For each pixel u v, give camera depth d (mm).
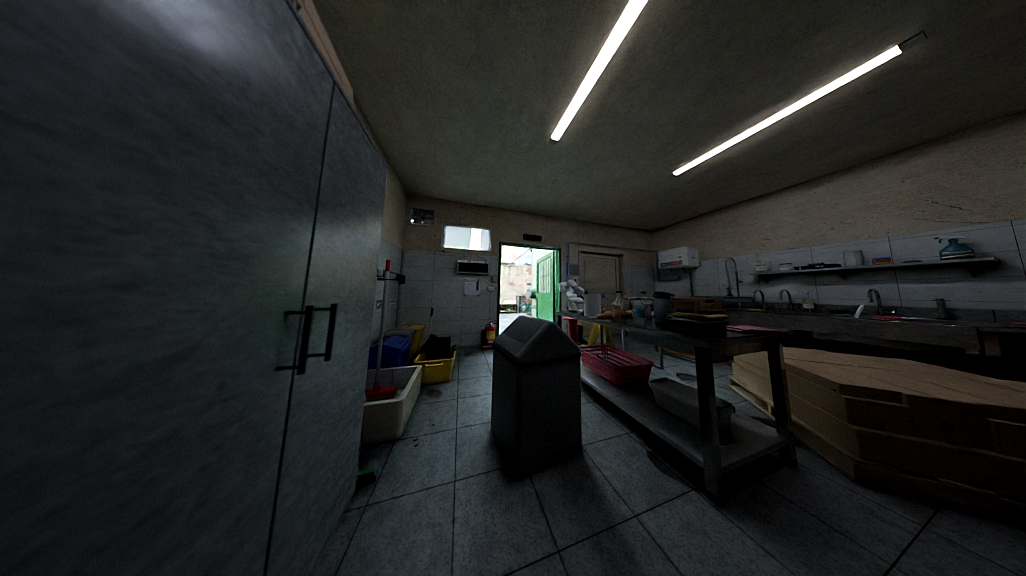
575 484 730
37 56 140
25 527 145
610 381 1327
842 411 813
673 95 1239
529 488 713
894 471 717
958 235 1424
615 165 1917
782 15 881
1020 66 1063
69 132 153
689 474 775
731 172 2005
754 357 1306
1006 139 1350
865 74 1110
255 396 306
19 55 135
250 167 282
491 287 2719
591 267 3453
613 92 1225
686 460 841
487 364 1946
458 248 2697
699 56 1035
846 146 1642
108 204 171
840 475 779
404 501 664
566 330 3063
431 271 2528
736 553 539
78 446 163
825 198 2018
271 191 314
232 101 257
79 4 154
